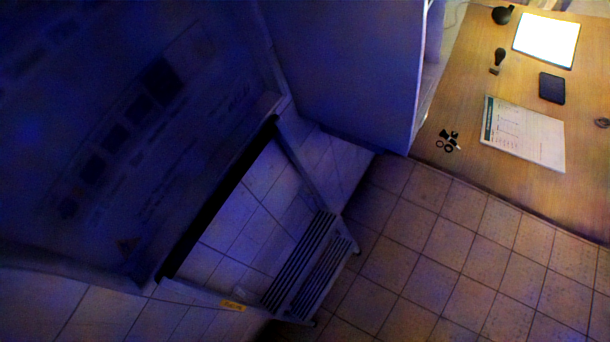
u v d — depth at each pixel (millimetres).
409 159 1425
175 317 564
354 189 1400
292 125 670
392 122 493
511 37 639
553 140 465
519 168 467
